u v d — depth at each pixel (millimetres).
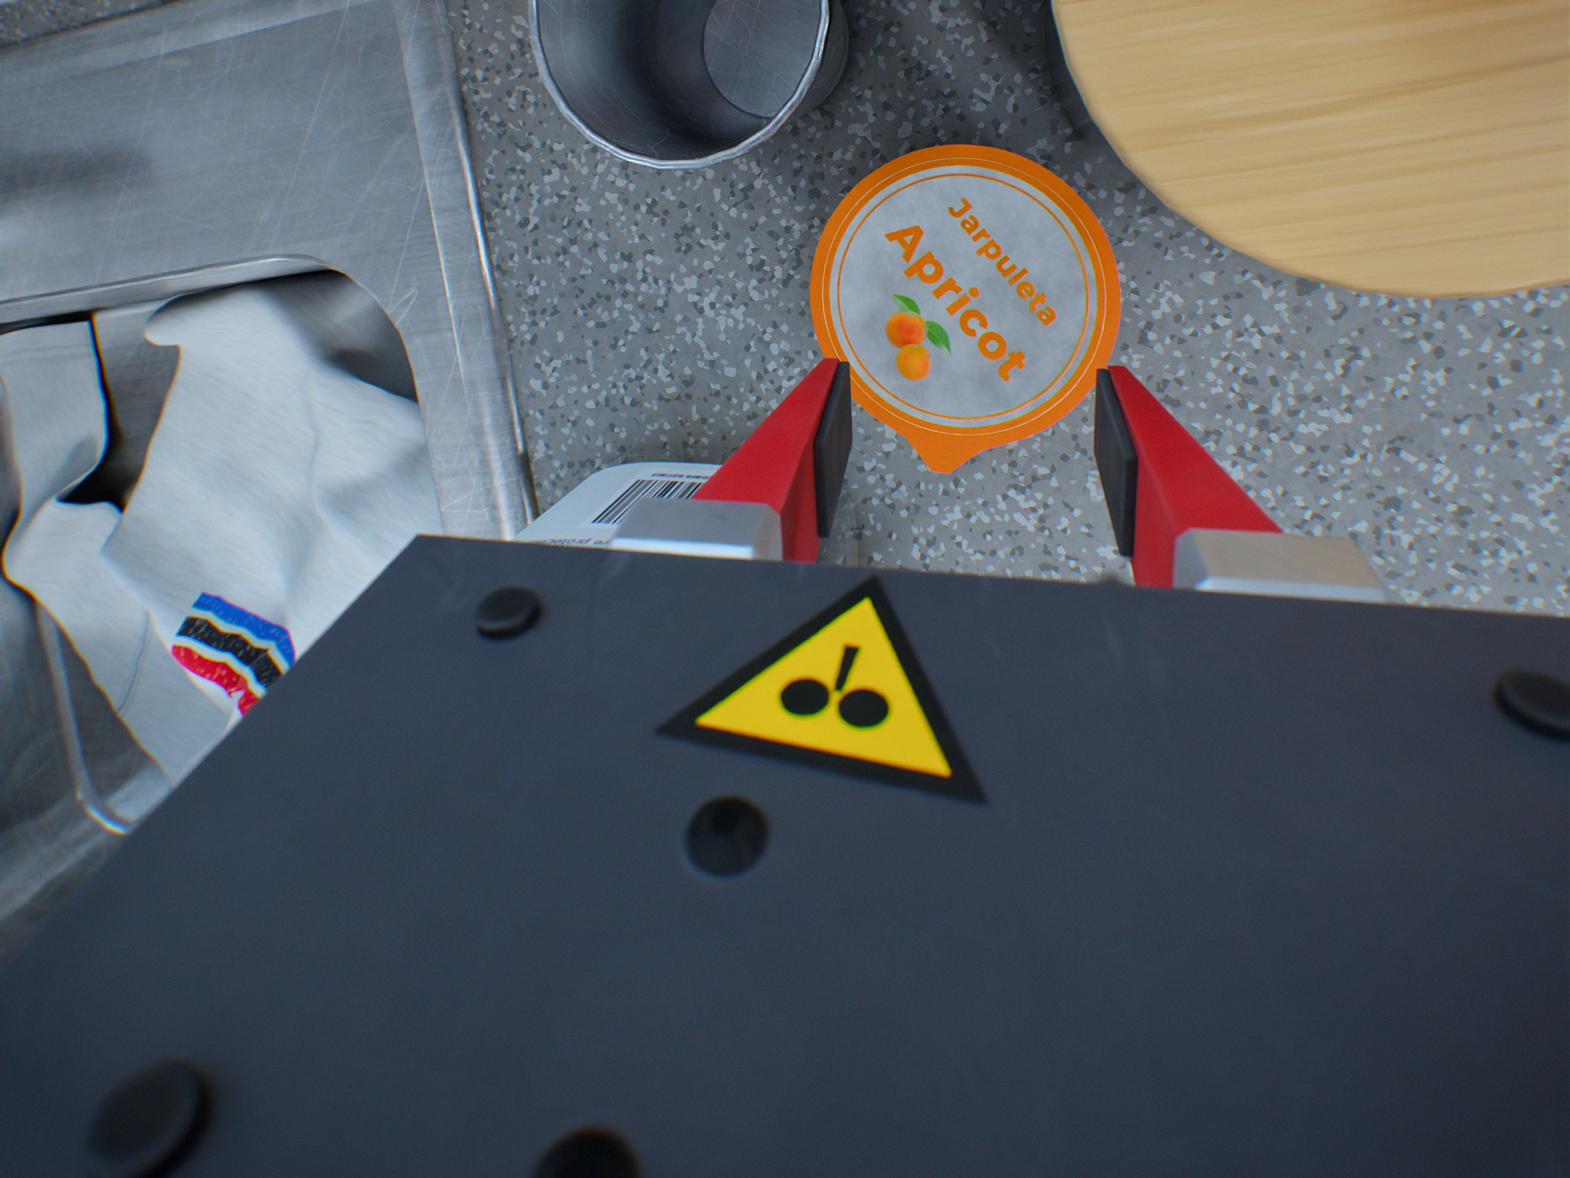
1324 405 251
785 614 89
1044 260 200
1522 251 130
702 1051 53
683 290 294
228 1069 53
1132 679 79
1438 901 59
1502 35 127
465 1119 51
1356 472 251
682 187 291
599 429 305
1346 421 250
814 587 93
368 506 469
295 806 71
